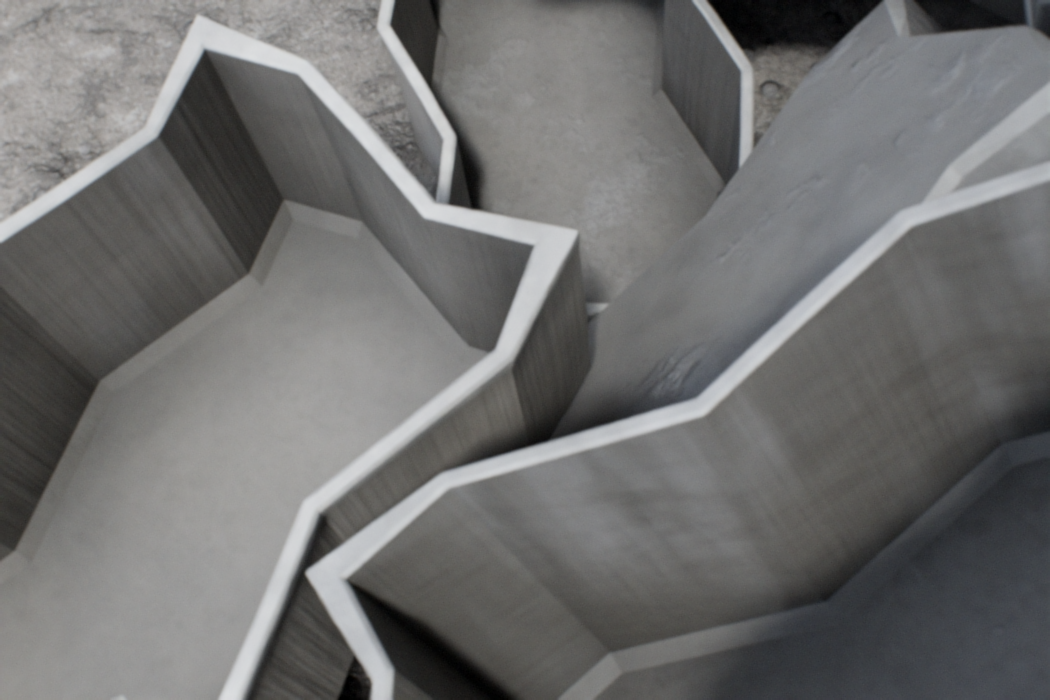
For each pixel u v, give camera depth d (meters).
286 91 0.393
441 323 0.449
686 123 0.634
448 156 0.532
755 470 0.301
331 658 0.386
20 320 0.394
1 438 0.403
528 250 0.355
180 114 0.384
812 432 0.304
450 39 0.675
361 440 0.438
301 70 0.379
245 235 0.450
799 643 0.346
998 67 0.351
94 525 0.435
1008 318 0.307
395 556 0.309
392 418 0.440
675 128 0.641
